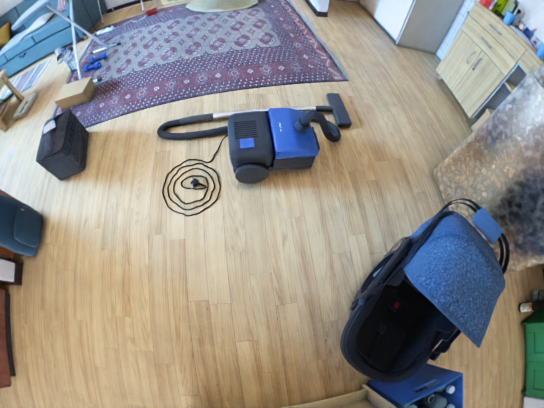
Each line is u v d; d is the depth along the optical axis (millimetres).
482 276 490
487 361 800
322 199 1175
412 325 826
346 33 1866
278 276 1028
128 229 1090
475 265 503
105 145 1292
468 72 1261
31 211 963
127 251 1046
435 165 1287
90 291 954
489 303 456
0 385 511
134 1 2263
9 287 894
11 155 1285
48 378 723
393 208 1165
